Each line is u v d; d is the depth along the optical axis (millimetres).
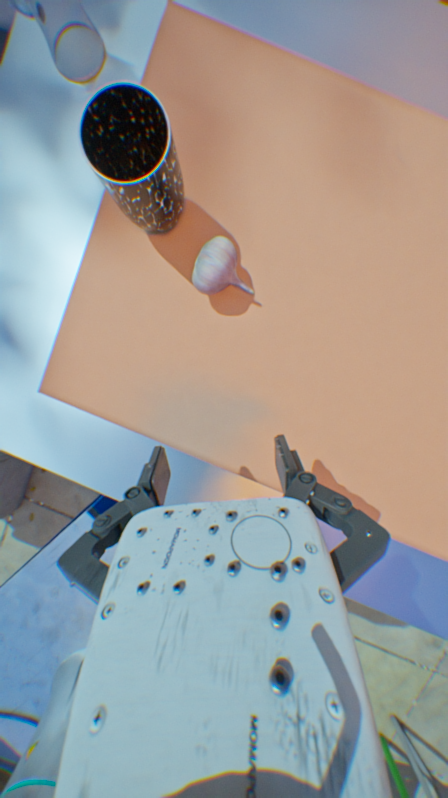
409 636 1324
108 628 92
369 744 65
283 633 84
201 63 278
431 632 341
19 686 402
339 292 299
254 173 288
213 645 82
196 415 320
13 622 390
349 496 325
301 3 270
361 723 68
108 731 70
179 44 277
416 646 1328
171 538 119
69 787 64
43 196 298
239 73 278
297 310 303
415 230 289
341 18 270
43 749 297
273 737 65
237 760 62
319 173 286
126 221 298
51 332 315
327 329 304
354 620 1324
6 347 319
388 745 1400
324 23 271
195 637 84
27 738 412
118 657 83
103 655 85
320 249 295
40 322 314
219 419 319
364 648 1338
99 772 64
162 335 311
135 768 63
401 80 274
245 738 65
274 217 293
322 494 150
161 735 67
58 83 285
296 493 146
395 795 1430
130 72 282
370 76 275
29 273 308
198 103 282
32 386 323
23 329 315
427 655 1332
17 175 297
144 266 303
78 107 287
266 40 274
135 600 98
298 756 63
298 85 277
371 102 277
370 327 302
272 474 325
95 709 74
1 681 402
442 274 293
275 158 286
